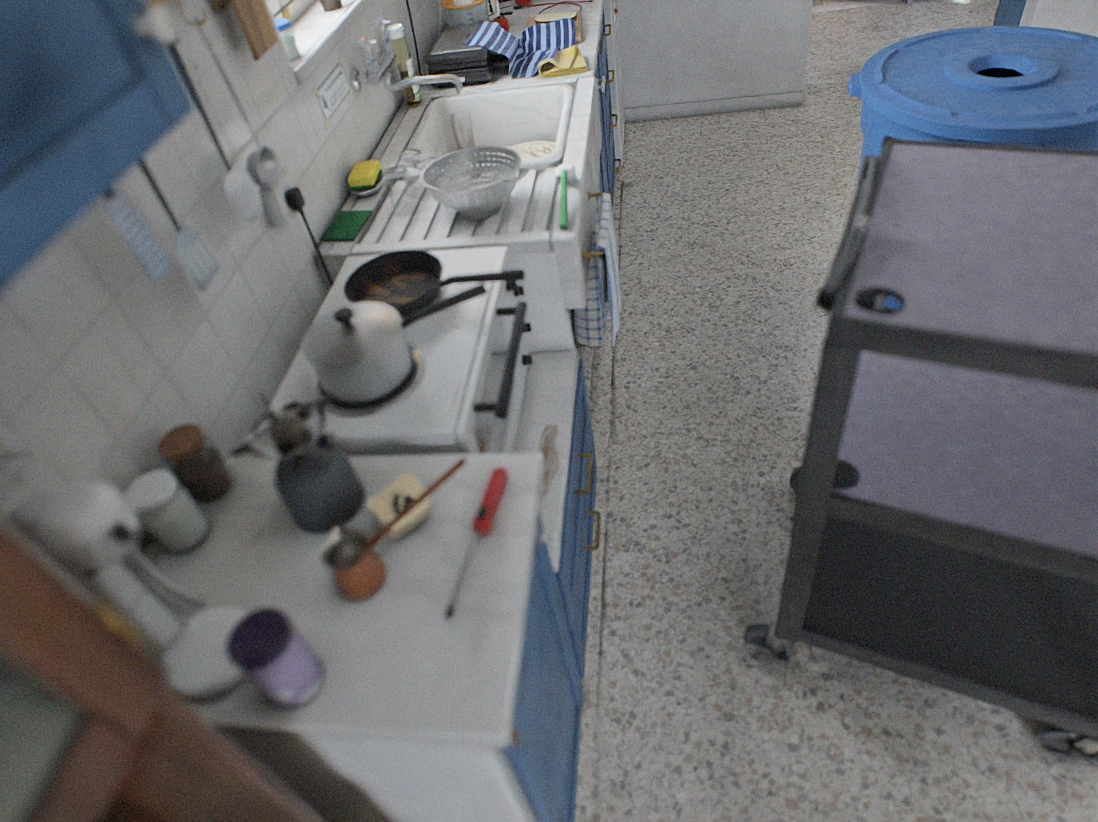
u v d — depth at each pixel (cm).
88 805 48.4
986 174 121.1
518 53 238.4
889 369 145.0
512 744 94.2
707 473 217.4
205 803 77.7
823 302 106.6
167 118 72.3
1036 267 102.2
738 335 260.2
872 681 167.3
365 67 201.4
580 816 155.7
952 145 128.9
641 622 185.9
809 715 163.9
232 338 135.7
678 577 193.7
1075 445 125.8
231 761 67.2
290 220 149.9
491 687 87.4
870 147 205.3
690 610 186.4
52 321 95.9
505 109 226.8
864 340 100.0
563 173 169.9
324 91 175.8
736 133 372.7
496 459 114.0
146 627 91.2
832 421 112.0
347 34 190.3
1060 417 130.6
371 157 202.4
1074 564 111.2
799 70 374.2
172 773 70.9
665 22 364.2
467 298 123.4
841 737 159.7
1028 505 118.6
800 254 290.0
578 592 162.4
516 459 113.4
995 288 100.2
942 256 106.9
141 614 90.1
